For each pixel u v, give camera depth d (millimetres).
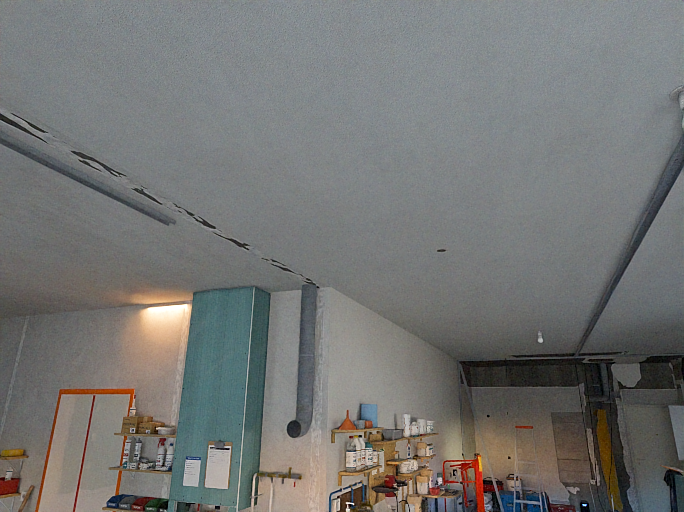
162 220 2535
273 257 3176
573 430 9875
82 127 1719
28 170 2038
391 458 4798
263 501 3587
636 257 3091
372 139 1774
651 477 9136
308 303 3798
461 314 4992
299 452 3594
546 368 10430
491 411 10599
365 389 4422
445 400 7905
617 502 8998
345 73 1427
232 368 3735
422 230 2668
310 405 3564
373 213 2444
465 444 9270
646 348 7479
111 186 2177
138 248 3026
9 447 4815
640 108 1575
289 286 3926
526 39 1288
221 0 1176
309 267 3392
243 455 3508
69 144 1831
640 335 6222
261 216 2499
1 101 1577
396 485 4275
